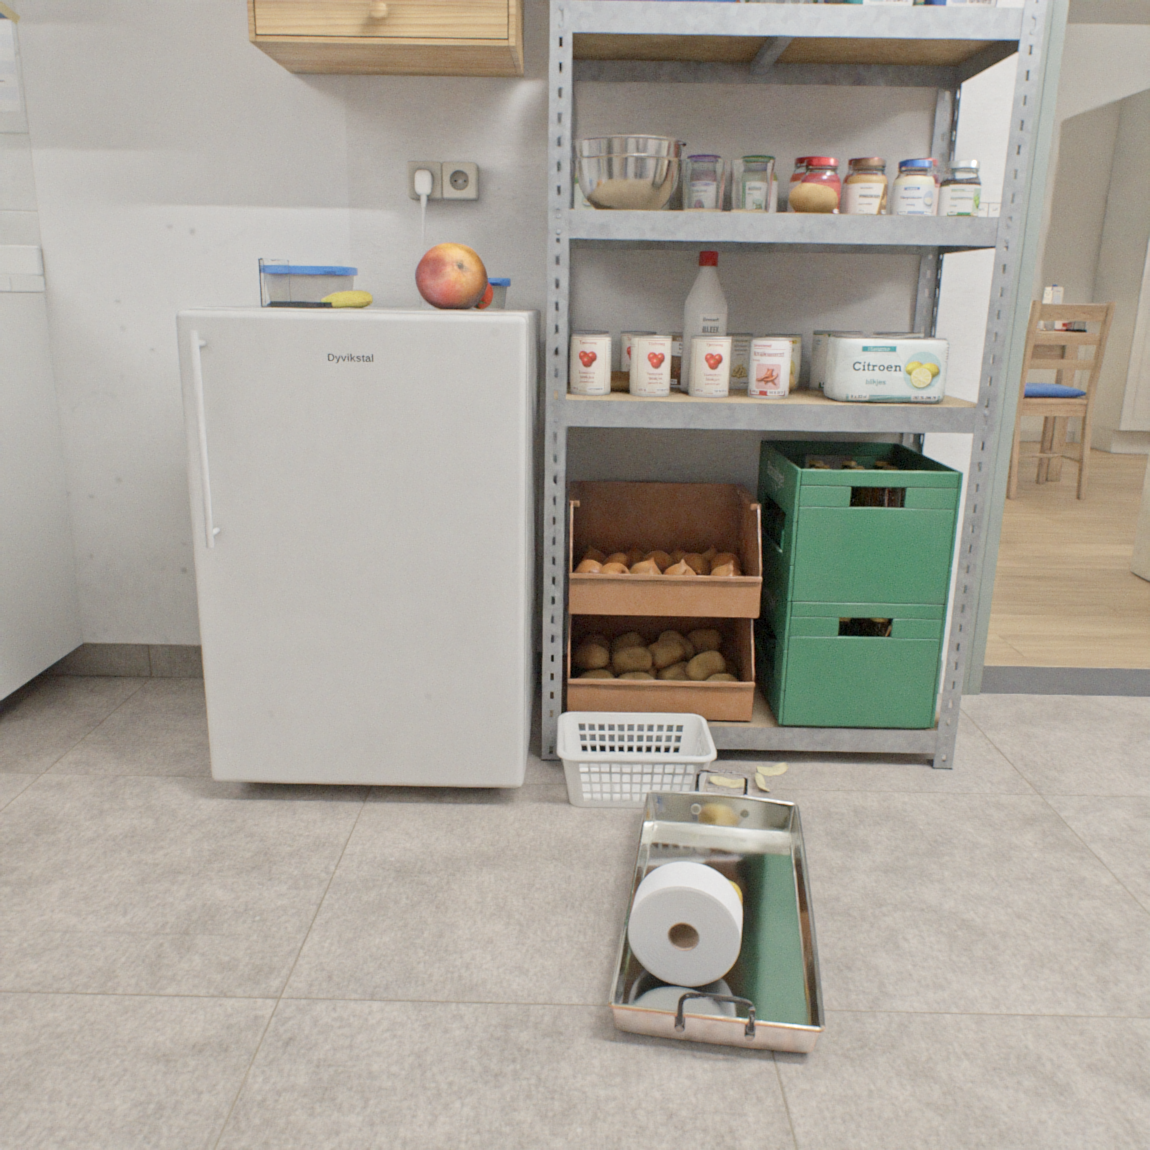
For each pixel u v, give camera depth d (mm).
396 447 1657
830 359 1905
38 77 2087
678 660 2154
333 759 1800
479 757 1796
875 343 1831
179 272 2183
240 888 1568
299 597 1724
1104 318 4636
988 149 2102
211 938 1445
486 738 1787
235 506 1685
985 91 2074
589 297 2187
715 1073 1211
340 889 1570
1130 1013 1327
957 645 2376
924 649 1944
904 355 1834
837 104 2083
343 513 1686
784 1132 1127
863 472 1858
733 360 2102
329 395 1637
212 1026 1273
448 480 1670
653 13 1674
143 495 2309
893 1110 1160
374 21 1808
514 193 2134
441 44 1817
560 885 1592
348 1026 1277
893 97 2079
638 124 2097
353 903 1535
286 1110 1144
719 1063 1227
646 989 1350
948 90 2062
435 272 1781
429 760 1799
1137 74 6325
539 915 1514
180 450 2282
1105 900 1579
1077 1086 1201
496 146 2111
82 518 2324
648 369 1900
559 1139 1112
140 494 2308
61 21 2060
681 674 2144
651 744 1977
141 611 2380
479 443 1654
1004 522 4315
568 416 1845
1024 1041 1273
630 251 2162
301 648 1748
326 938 1450
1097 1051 1258
